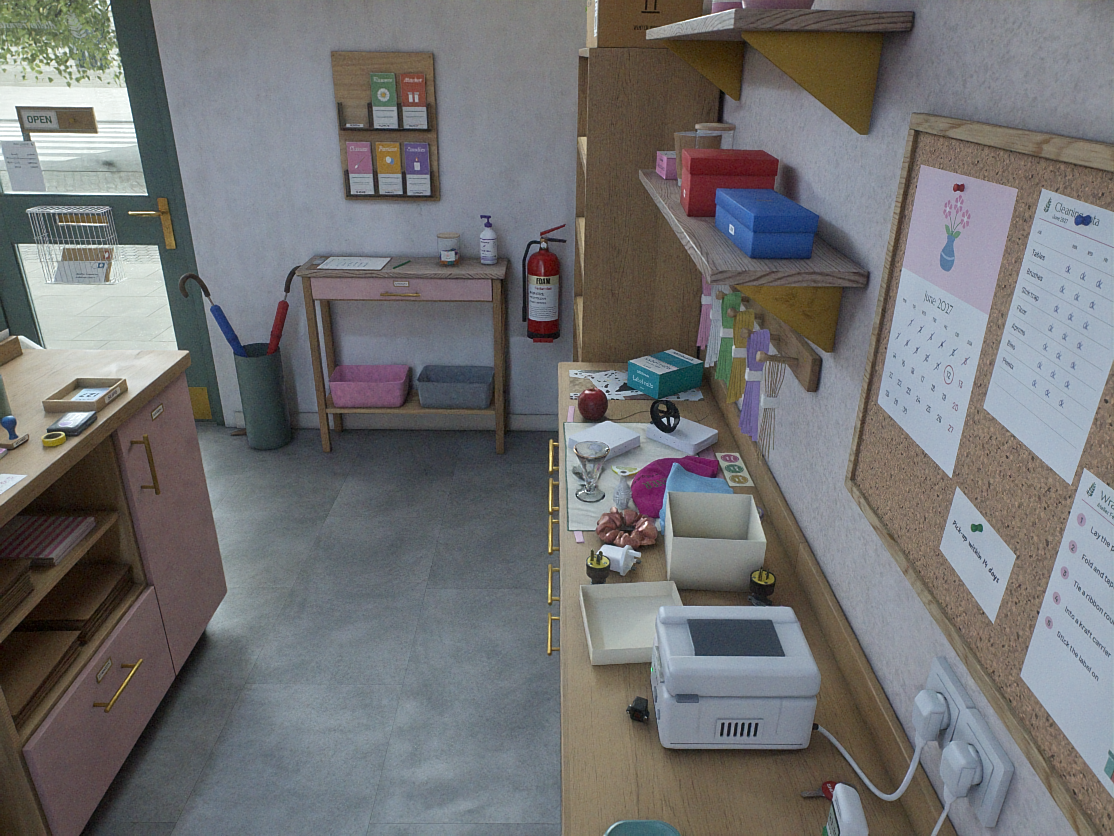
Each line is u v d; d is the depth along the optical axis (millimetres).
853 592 1148
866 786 971
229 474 3508
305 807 1973
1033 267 703
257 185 3469
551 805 1988
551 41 3242
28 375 2090
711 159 1404
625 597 1300
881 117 1065
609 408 1993
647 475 1613
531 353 3796
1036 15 723
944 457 859
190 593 2328
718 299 1702
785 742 1002
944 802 878
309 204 3504
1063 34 684
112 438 1939
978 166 797
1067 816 642
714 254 1178
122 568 2046
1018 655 721
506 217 3532
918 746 880
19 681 1698
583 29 3225
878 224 1071
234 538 3051
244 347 3680
